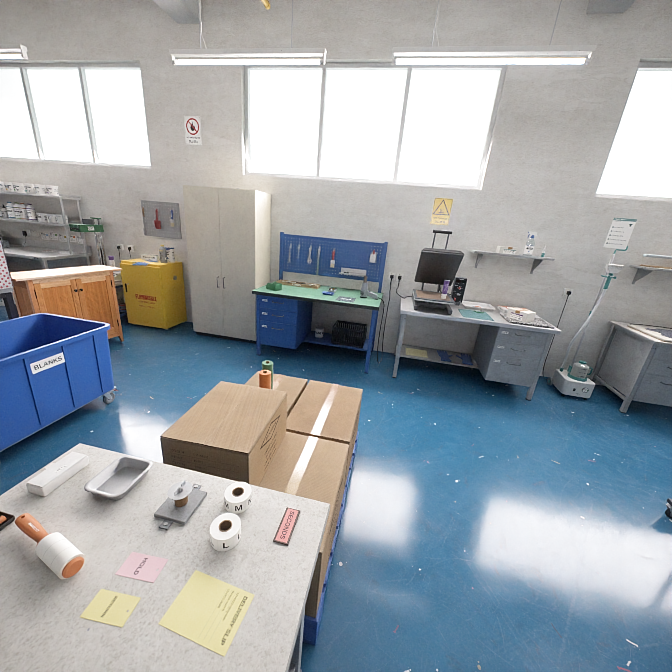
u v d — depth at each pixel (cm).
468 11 292.9
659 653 129.2
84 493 85.2
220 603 63.7
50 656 54.3
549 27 285.0
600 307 348.8
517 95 305.0
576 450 252.2
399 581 147.3
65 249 467.5
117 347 363.6
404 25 305.8
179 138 385.0
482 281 365.5
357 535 167.5
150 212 422.1
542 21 284.7
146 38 356.9
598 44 281.9
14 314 243.1
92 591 63.9
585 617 139.5
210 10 335.3
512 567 158.0
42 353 197.5
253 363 353.3
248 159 382.7
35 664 53.2
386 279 387.6
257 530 79.2
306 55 222.3
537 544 171.2
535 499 200.9
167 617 60.8
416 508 186.9
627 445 264.3
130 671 53.3
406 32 307.2
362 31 314.1
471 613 137.3
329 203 373.0
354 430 187.4
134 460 94.4
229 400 143.9
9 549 70.1
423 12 299.8
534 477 219.5
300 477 136.5
